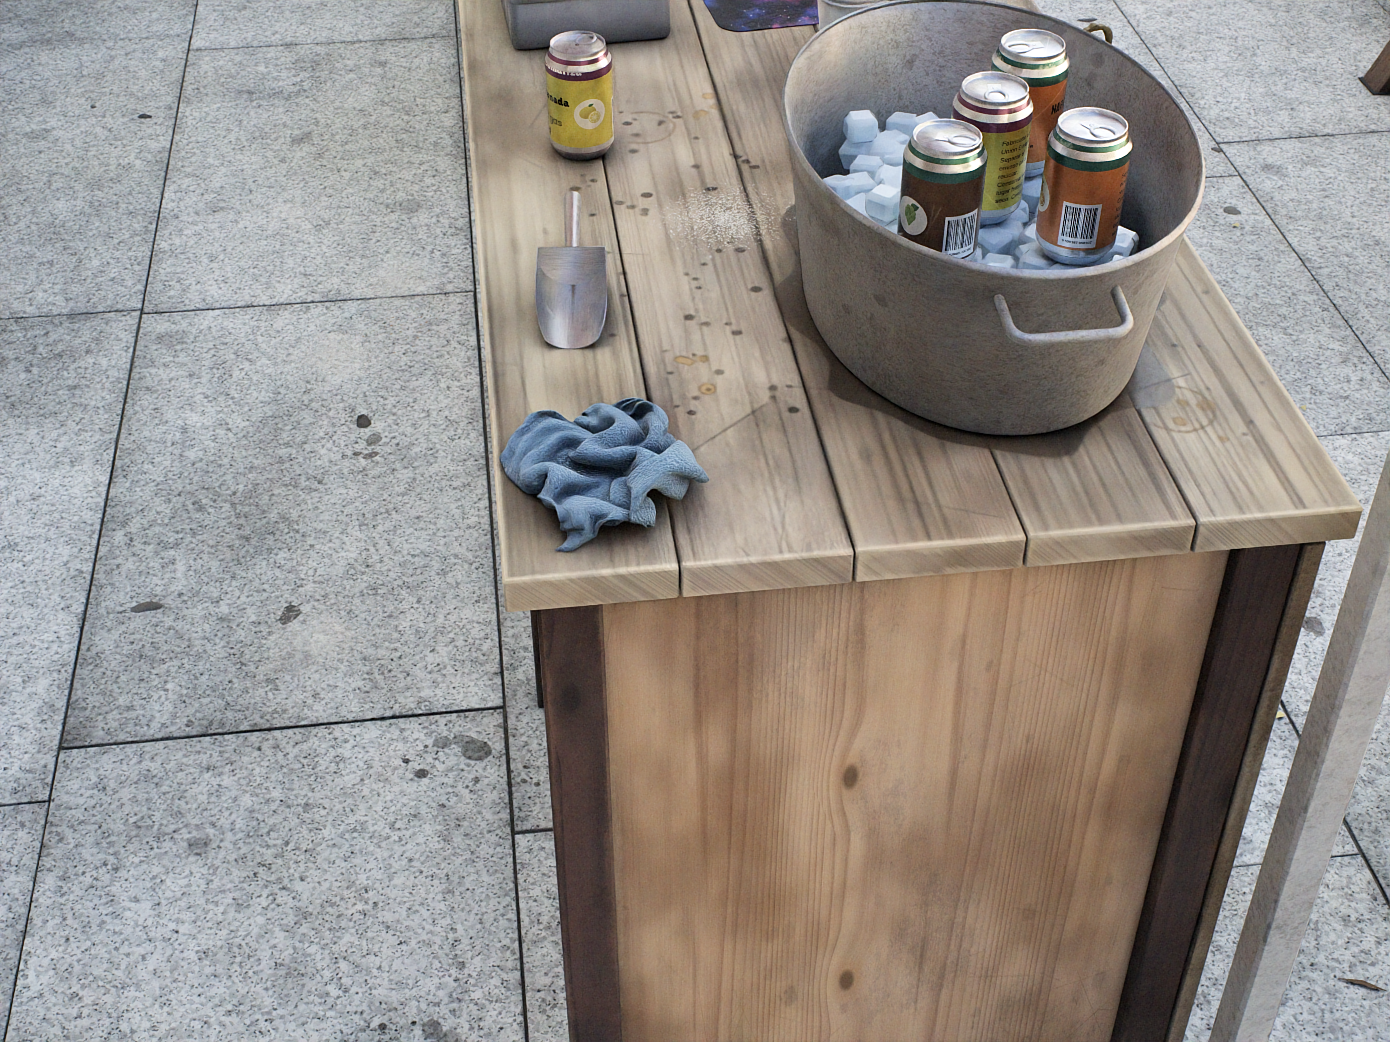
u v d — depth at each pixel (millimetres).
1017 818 1643
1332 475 1453
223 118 3802
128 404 3031
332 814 2344
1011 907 1726
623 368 1570
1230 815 1648
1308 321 3208
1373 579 1365
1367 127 3751
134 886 2257
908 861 1663
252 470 2894
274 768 2406
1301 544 1448
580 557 1380
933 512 1419
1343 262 3356
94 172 3628
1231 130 3746
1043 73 1549
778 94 1961
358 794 2370
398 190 3572
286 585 2684
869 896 1688
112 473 2896
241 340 3175
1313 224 3460
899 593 1447
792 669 1486
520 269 1693
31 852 2299
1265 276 3321
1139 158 1616
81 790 2378
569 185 1813
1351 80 3913
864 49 1713
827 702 1516
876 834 1633
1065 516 1415
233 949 2183
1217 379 1554
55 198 3549
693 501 1431
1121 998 1843
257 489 2857
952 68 1745
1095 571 1459
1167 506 1424
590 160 1852
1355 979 2143
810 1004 1785
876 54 1724
